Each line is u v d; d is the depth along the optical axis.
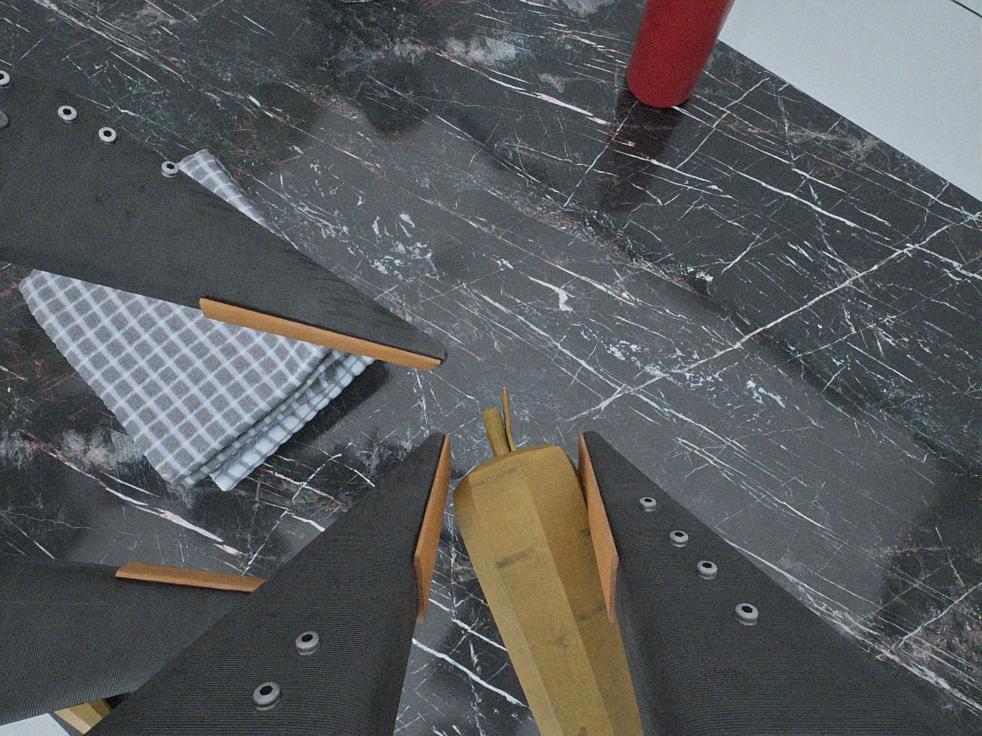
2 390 0.421
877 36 0.495
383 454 0.410
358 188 0.459
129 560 0.393
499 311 0.435
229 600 0.120
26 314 0.434
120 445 0.411
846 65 0.488
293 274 0.135
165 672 0.082
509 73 0.484
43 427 0.414
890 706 0.073
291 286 0.134
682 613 0.090
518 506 0.135
